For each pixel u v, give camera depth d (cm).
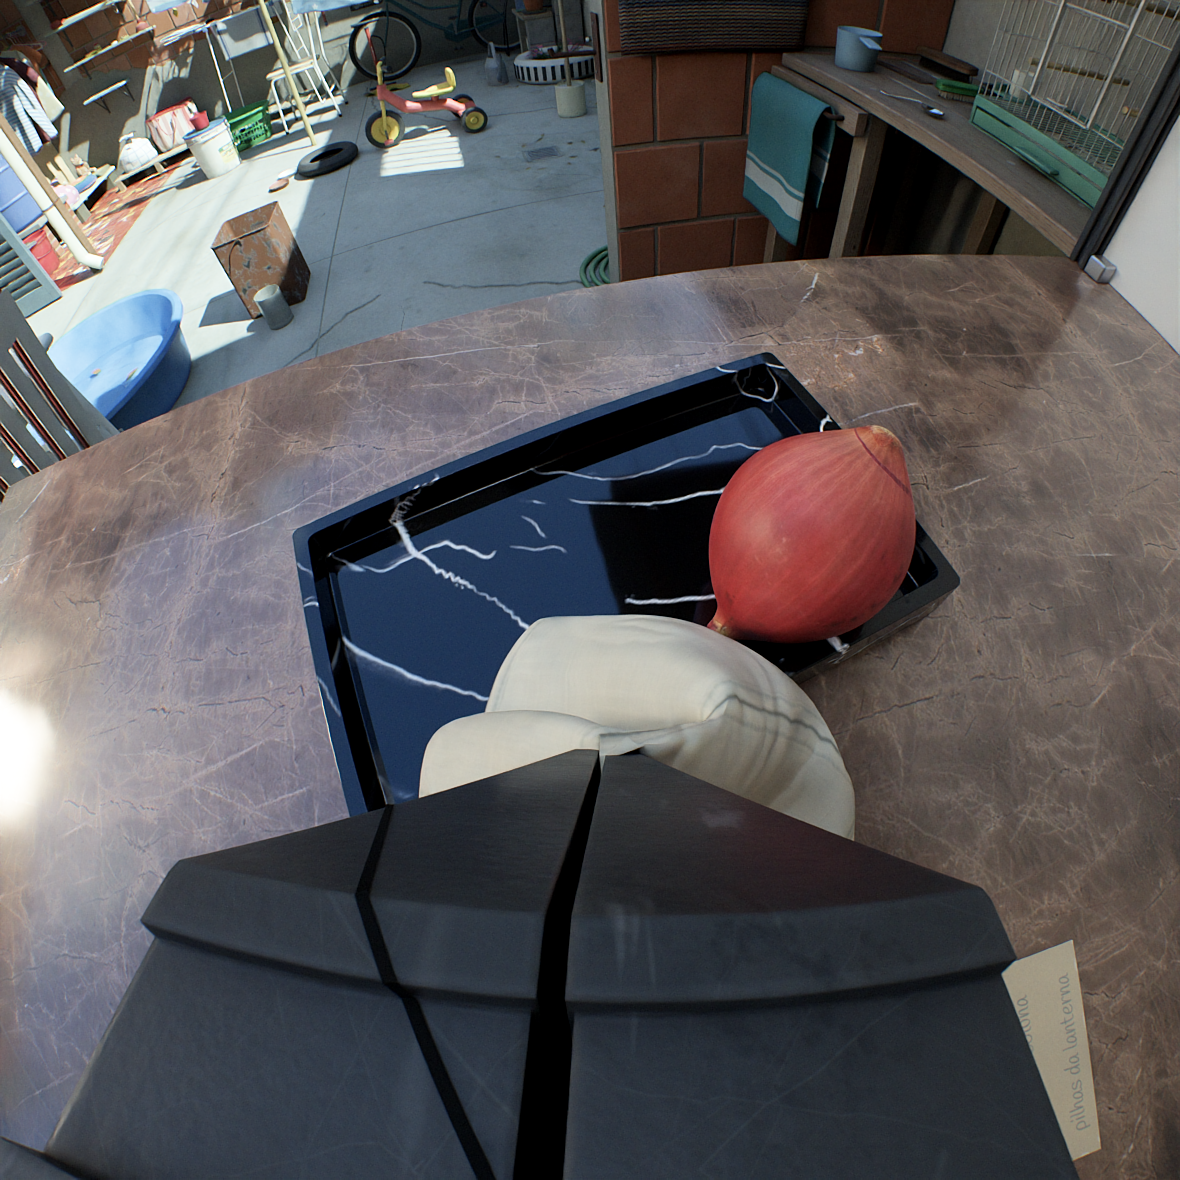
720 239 122.4
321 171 250.1
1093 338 31.8
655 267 127.2
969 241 96.1
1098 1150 12.1
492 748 15.0
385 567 24.8
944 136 58.4
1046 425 28.0
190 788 22.3
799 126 77.9
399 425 31.2
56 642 26.7
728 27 76.3
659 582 23.4
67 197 284.7
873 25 77.4
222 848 21.0
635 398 26.1
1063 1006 15.1
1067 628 22.3
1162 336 32.0
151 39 276.2
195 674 25.0
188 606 26.9
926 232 114.2
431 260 188.8
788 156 85.2
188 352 175.9
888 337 31.9
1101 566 23.5
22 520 32.2
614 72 83.8
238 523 29.1
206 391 168.2
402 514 25.6
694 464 26.0
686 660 15.1
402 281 183.7
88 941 18.9
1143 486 25.6
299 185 252.0
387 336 35.4
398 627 23.4
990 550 24.5
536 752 13.2
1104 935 16.0
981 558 24.4
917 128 60.6
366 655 22.9
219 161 283.2
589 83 292.0
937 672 22.1
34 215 259.3
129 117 319.5
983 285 34.7
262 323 183.3
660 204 111.5
